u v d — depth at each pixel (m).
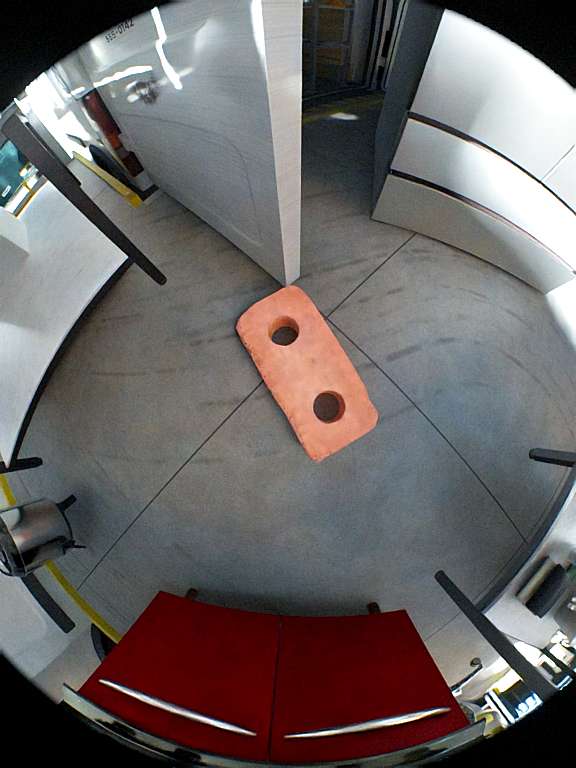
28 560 0.321
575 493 0.406
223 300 0.760
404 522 0.698
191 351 0.745
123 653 0.236
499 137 0.257
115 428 0.722
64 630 0.390
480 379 0.739
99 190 0.834
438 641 0.628
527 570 0.387
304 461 0.717
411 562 0.682
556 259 0.537
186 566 0.679
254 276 0.767
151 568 0.674
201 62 0.116
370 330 0.752
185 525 0.695
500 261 0.725
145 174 0.770
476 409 0.730
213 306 0.758
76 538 0.675
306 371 0.642
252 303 0.759
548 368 0.744
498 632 0.274
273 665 0.335
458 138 0.329
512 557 0.667
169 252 0.779
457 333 0.753
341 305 0.758
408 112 0.336
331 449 0.625
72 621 0.488
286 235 0.492
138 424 0.724
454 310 0.760
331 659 0.361
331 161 0.824
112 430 0.722
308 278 0.767
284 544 0.692
